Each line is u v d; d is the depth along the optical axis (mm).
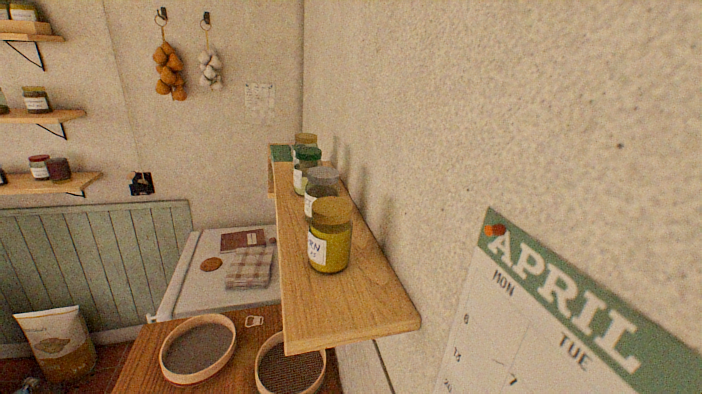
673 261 132
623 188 149
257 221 1727
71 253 1513
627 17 146
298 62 1443
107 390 1542
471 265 262
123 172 1432
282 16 1347
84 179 1309
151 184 1483
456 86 278
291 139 1587
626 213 149
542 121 192
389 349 466
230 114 1455
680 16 127
